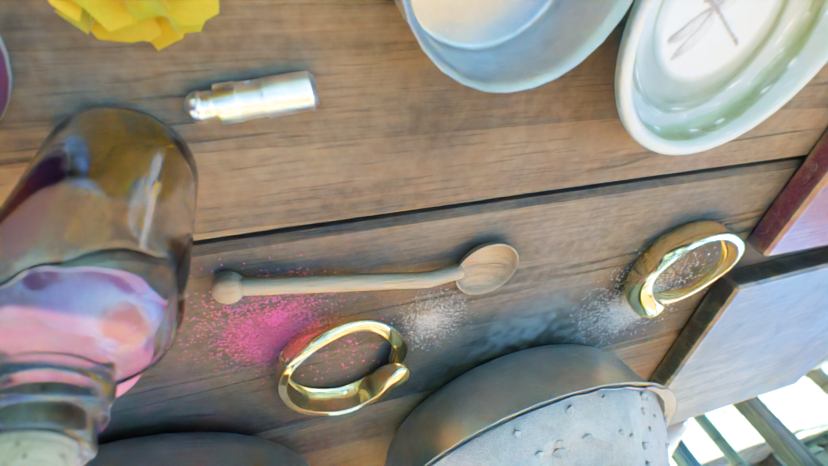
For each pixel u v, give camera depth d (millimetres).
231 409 232
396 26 133
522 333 269
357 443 298
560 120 174
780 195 250
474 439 223
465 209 192
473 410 232
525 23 141
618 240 236
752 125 173
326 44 130
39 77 115
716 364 357
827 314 357
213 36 121
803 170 237
